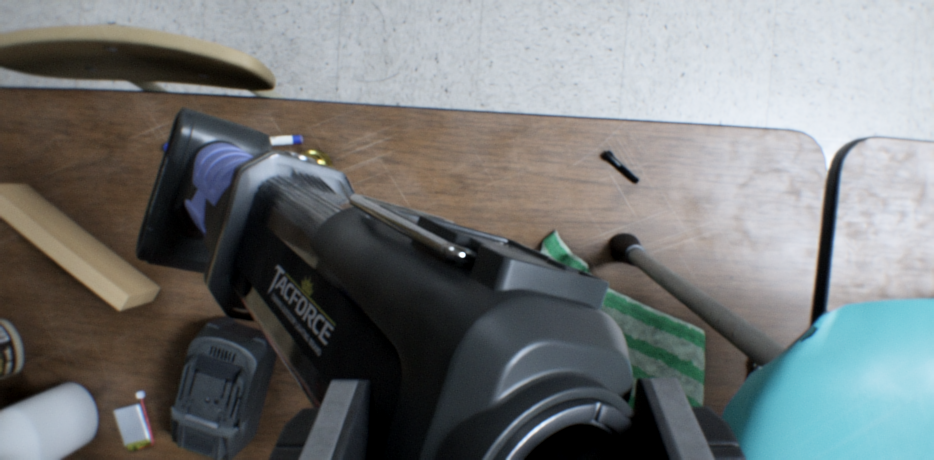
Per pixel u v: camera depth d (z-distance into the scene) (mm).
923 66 1357
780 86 1382
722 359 699
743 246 688
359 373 142
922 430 286
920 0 1347
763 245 687
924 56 1355
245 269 227
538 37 1409
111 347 745
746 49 1381
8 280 749
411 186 708
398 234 148
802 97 1380
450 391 107
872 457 290
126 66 764
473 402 105
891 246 678
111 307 742
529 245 704
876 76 1366
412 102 1437
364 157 709
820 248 706
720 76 1389
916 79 1360
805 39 1371
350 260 148
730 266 691
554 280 119
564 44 1406
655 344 691
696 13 1383
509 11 1409
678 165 687
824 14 1364
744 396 308
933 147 667
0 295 751
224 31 1454
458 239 127
